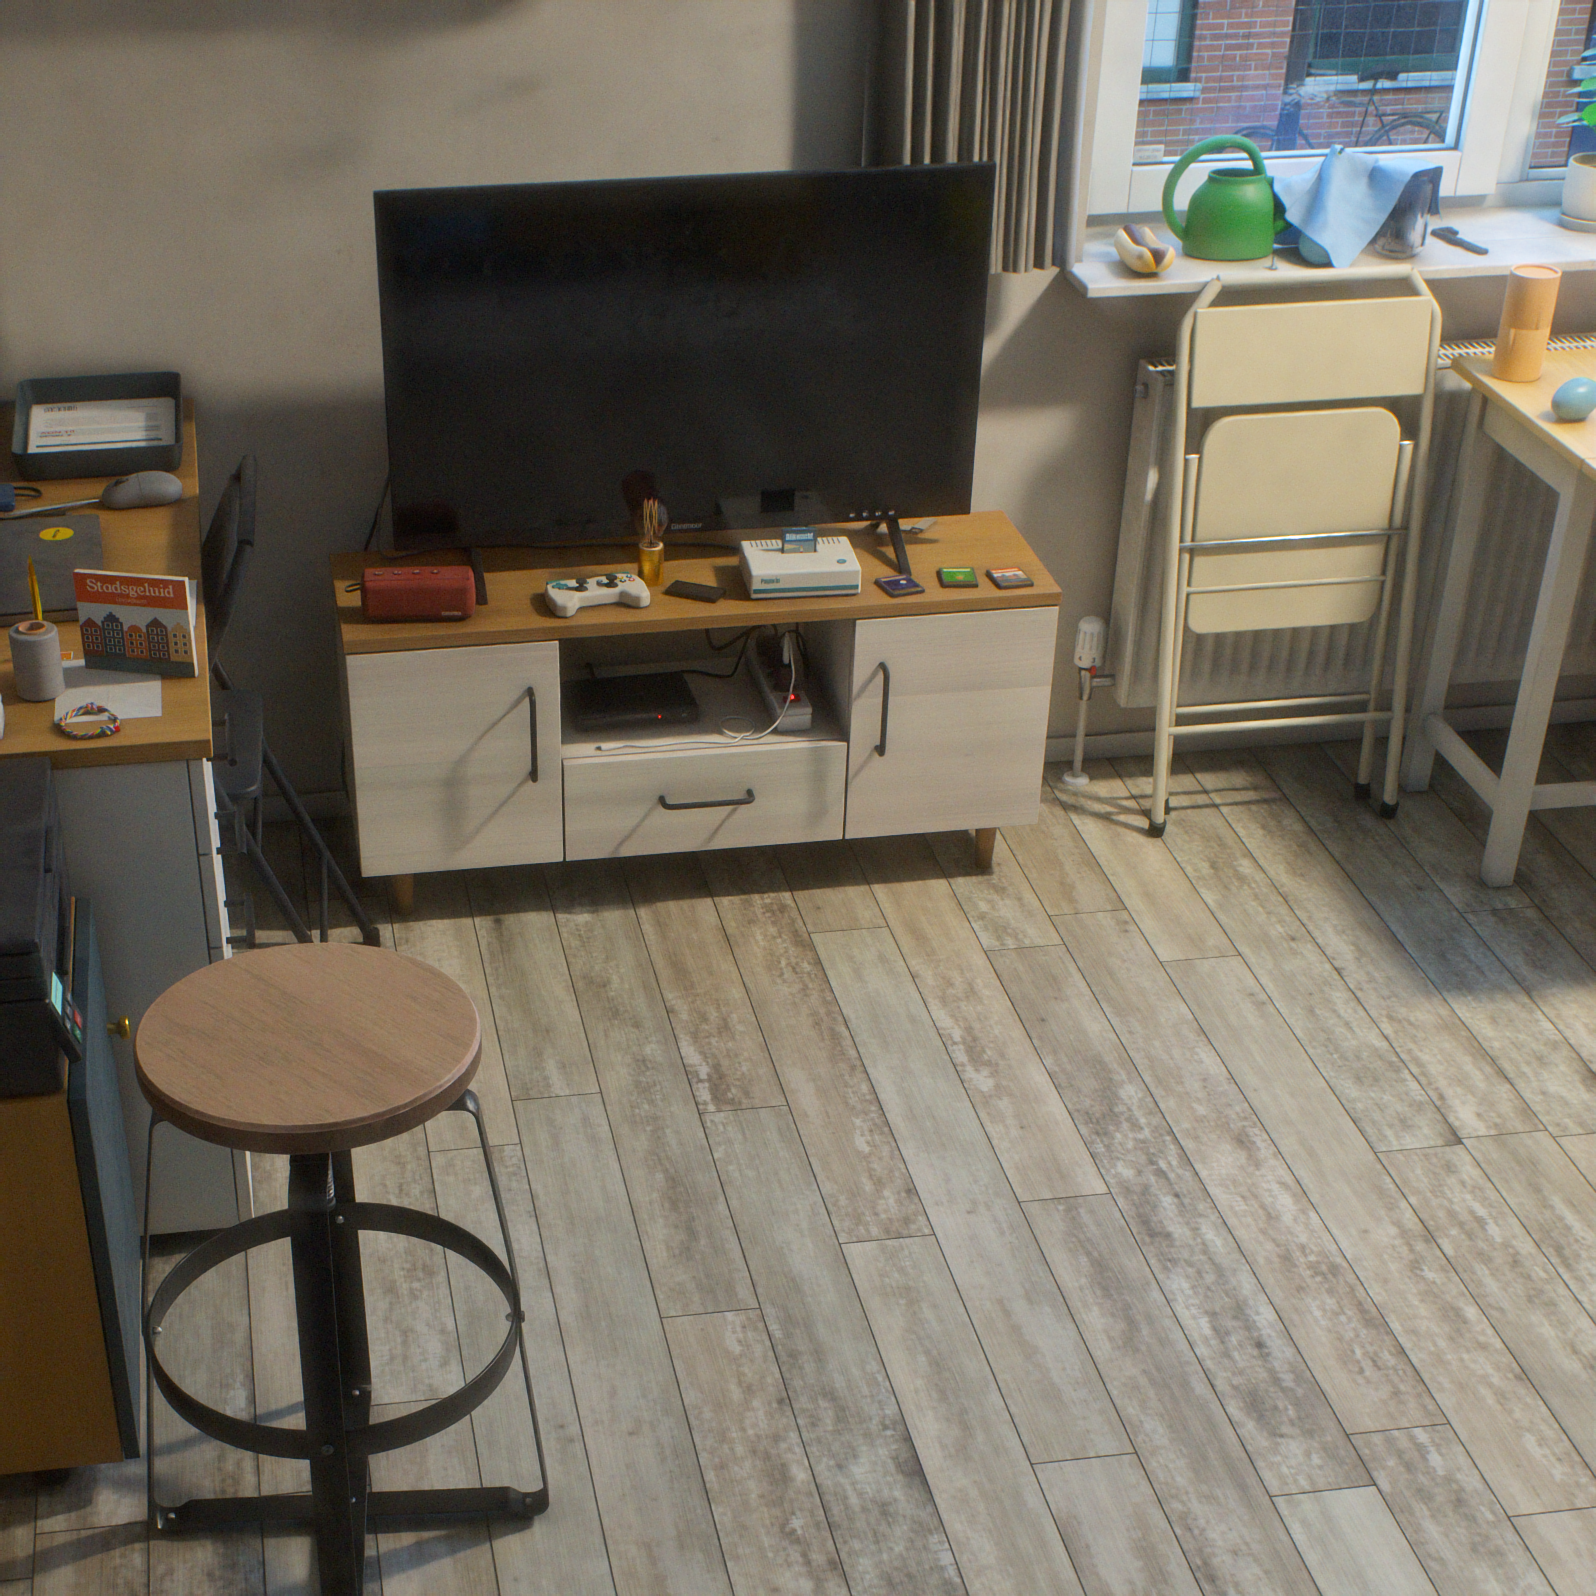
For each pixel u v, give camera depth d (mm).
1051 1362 3242
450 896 4217
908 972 4011
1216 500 4147
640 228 3741
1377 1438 3121
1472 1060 3796
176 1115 2533
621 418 3898
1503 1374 3216
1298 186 4037
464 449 3890
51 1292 2874
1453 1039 3843
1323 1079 3758
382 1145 3641
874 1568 2947
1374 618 4397
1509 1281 3368
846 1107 3709
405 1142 3646
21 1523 3019
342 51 3750
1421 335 4065
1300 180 4040
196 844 3200
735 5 3793
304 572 4194
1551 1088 3734
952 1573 2940
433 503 3931
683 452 3943
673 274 3786
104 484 3692
